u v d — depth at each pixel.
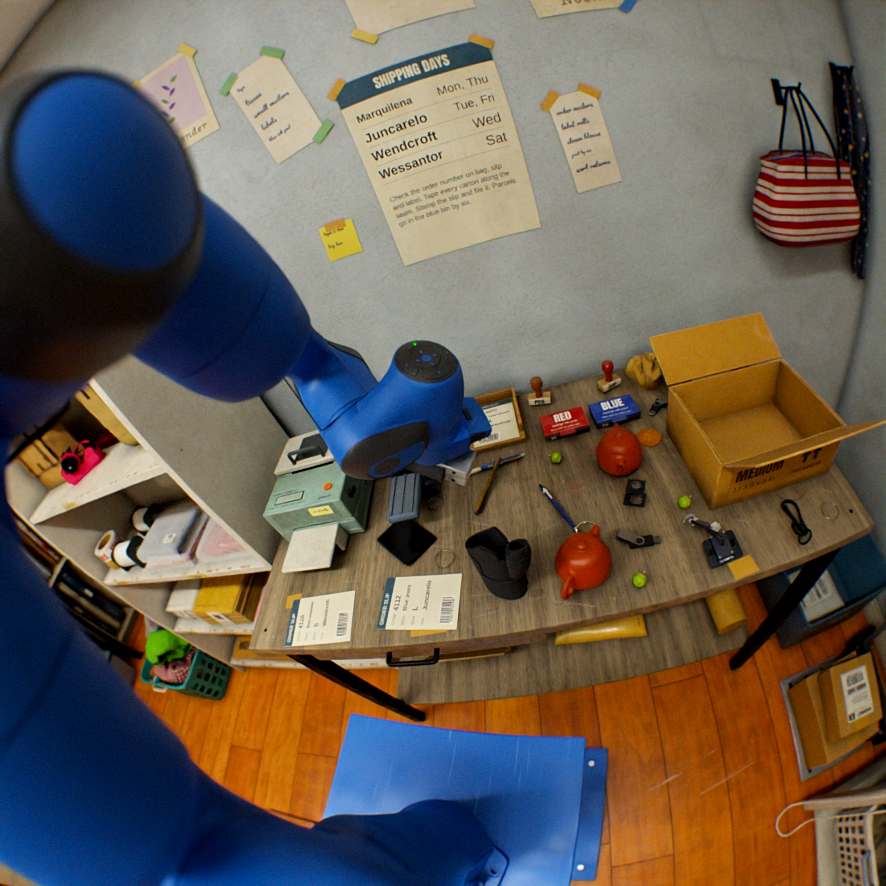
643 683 1.079
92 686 0.087
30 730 0.054
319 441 0.906
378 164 0.647
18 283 0.051
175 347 0.191
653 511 0.613
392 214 0.717
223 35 0.433
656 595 0.513
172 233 0.087
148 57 0.428
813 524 0.455
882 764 0.373
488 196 0.684
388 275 0.809
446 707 1.274
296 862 0.121
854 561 0.857
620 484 0.680
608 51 0.452
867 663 0.563
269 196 0.686
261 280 0.212
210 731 1.449
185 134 0.573
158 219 0.079
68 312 0.065
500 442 0.864
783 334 0.803
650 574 0.540
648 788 0.827
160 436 0.659
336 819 0.234
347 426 0.423
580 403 0.876
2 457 0.090
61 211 0.053
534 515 0.707
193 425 0.750
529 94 0.539
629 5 0.365
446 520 0.777
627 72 0.475
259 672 1.632
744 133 0.498
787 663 0.875
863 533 0.403
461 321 0.878
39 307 0.058
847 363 0.817
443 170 0.653
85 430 1.097
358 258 0.784
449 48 0.486
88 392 0.693
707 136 0.528
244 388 0.247
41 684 0.066
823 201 0.454
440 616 0.627
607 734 1.008
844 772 0.489
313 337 0.405
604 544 0.554
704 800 0.715
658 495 0.630
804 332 0.785
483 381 0.986
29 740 0.052
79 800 0.056
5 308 0.052
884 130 0.274
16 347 0.061
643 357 0.809
